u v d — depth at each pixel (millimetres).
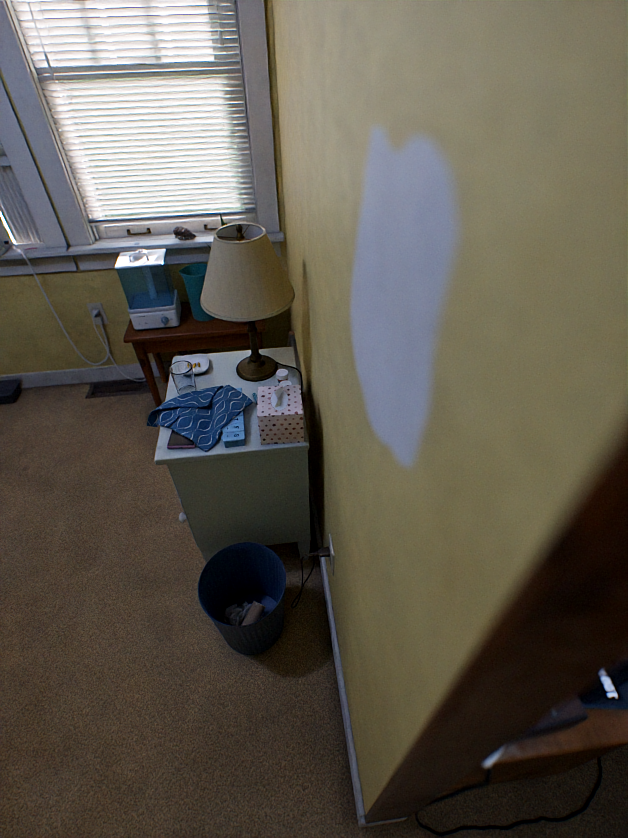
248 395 1292
